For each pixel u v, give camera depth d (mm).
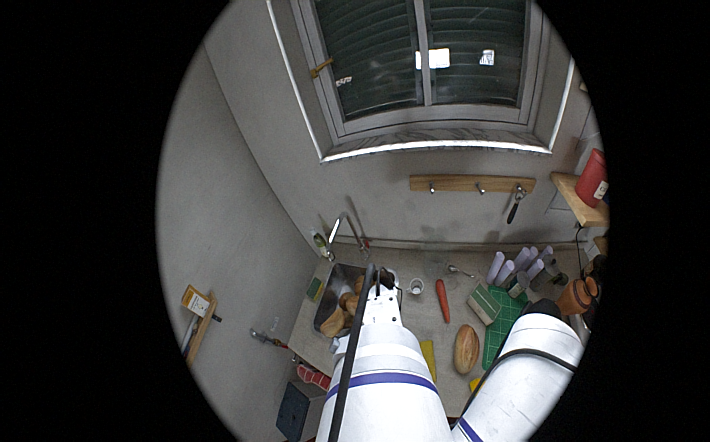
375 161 486
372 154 455
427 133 451
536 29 153
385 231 717
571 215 325
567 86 145
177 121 198
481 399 84
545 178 312
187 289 239
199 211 340
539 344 72
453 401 310
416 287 604
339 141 596
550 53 162
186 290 237
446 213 547
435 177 447
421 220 607
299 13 276
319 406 708
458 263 620
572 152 217
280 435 492
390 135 507
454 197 490
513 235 508
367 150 466
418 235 674
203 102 290
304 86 405
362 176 540
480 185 412
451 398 318
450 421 655
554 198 327
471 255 622
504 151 319
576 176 237
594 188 144
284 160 578
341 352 97
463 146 358
